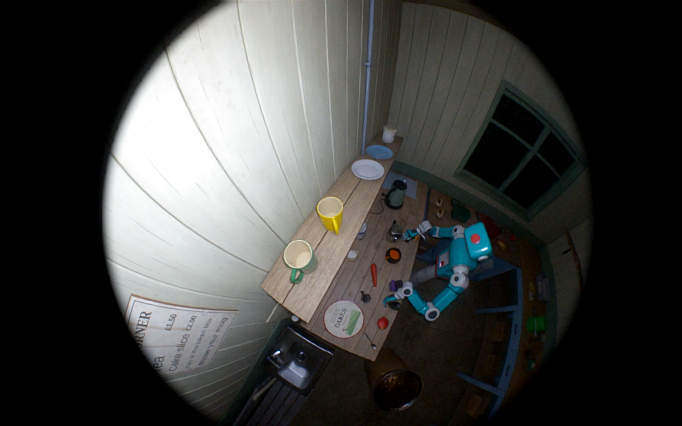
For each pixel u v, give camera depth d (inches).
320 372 19.71
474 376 21.99
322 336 24.64
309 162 15.43
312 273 15.37
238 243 9.79
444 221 44.14
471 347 36.87
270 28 3.09
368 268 34.57
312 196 19.29
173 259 4.19
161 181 2.93
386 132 31.13
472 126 27.42
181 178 4.05
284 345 23.03
